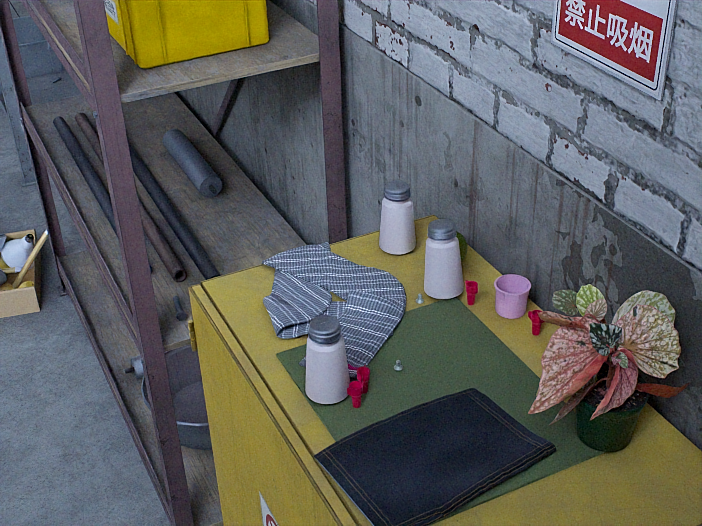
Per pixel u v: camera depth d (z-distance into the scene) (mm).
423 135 1592
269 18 1899
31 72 4176
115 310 2907
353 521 1066
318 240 2193
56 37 1839
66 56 1791
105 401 2751
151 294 1829
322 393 1200
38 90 4071
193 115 2784
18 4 5646
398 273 1458
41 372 2866
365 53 1708
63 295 3186
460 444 1142
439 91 1514
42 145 2588
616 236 1200
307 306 1378
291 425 1195
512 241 1428
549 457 1128
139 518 2389
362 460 1125
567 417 1183
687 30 1004
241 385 1305
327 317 1182
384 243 1492
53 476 2515
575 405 1080
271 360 1297
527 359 1282
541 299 1398
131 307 1868
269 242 2208
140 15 1649
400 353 1295
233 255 2168
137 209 1728
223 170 2502
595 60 1138
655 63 1049
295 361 1288
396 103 1650
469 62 1407
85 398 2764
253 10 1739
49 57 4179
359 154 1851
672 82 1044
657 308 1108
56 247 3142
